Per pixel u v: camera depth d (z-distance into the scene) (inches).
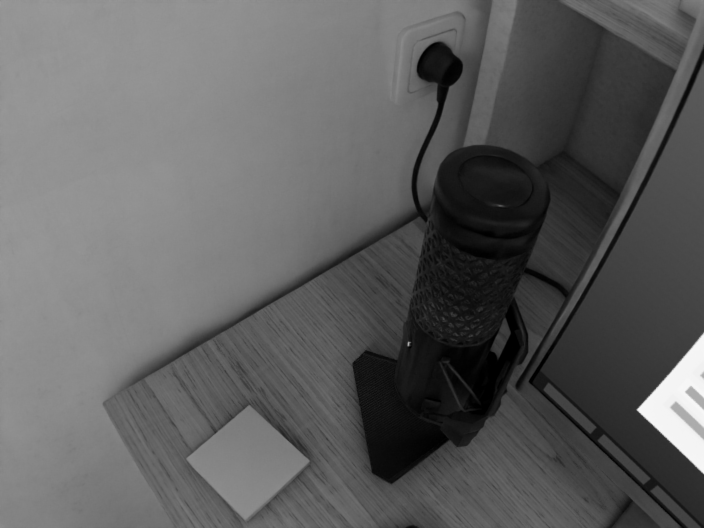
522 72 22.19
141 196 17.00
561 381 14.21
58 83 12.78
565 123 28.10
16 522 23.44
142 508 30.79
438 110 21.97
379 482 19.10
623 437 13.12
